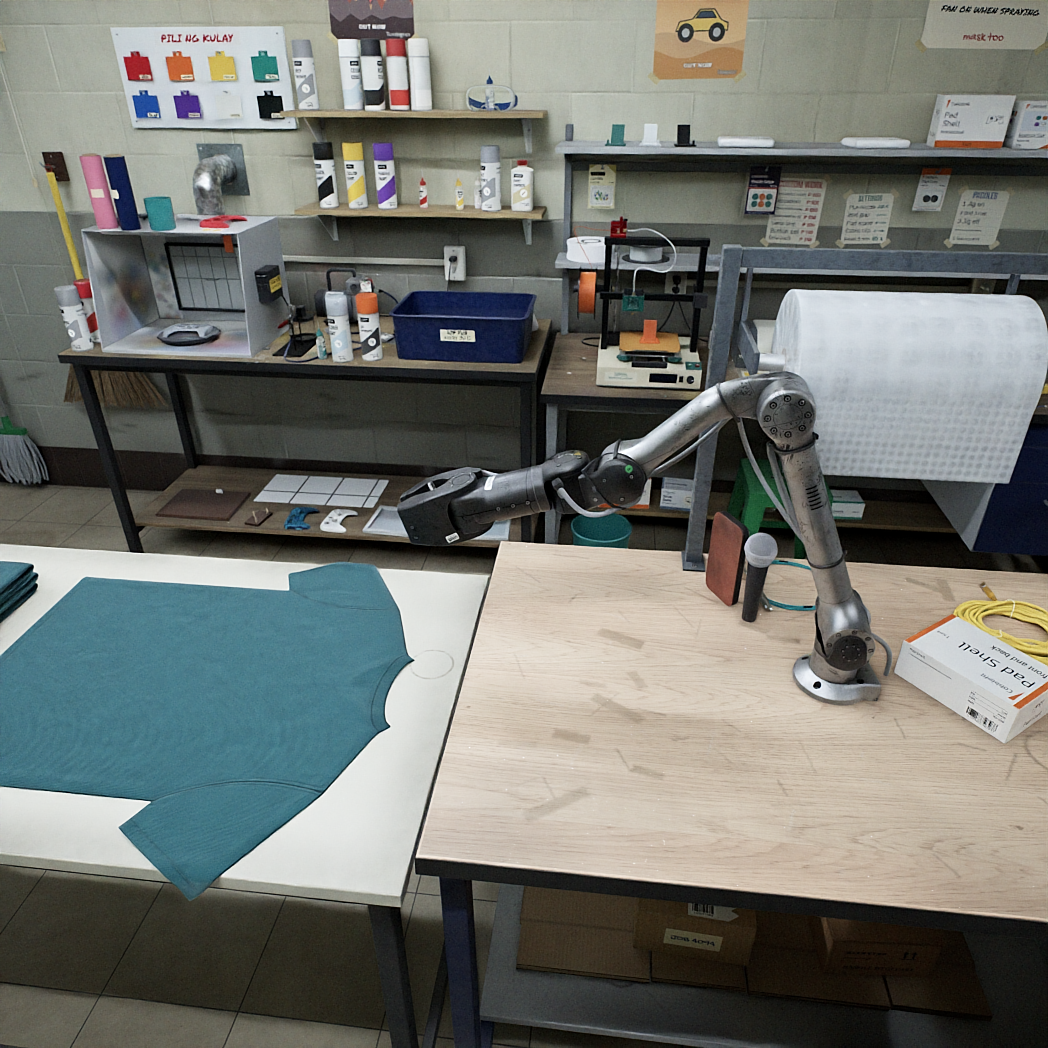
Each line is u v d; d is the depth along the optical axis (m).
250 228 2.477
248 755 1.127
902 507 3.074
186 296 2.822
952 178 2.546
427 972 1.653
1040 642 1.203
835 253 1.136
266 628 1.383
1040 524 2.450
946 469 1.036
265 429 3.313
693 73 2.481
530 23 2.465
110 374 3.188
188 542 3.155
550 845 0.909
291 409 3.250
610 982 1.478
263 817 1.033
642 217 2.715
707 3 2.384
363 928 1.737
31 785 1.081
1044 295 2.693
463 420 3.185
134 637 1.361
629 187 2.672
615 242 2.372
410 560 3.038
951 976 1.469
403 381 2.518
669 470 3.192
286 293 2.775
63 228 2.904
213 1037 1.542
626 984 1.474
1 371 3.319
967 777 0.996
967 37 2.352
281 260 2.719
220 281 2.779
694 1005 1.441
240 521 2.985
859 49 2.399
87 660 1.308
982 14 2.320
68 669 1.289
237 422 3.311
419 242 2.847
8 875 1.853
